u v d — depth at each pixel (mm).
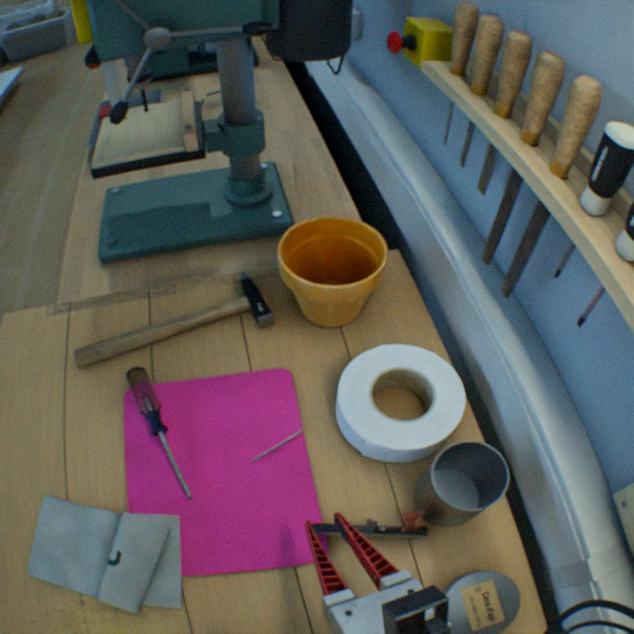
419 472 596
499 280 648
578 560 431
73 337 717
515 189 501
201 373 683
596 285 460
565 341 536
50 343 709
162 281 916
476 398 818
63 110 2986
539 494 522
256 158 926
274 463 600
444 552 530
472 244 689
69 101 3077
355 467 601
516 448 574
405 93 834
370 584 508
